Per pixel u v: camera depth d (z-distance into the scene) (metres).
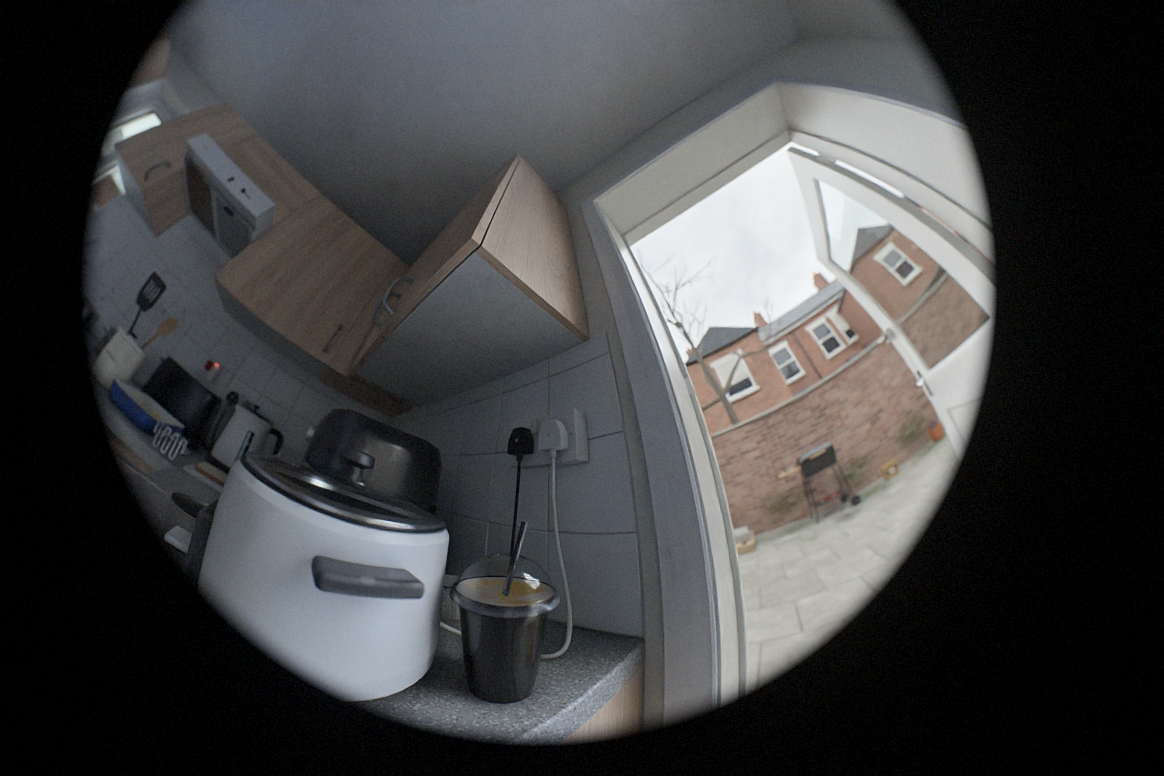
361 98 0.849
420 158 1.107
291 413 0.641
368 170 1.123
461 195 1.258
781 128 0.567
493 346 0.517
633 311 0.445
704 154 0.708
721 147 0.678
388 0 0.532
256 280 0.555
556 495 0.310
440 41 0.721
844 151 0.344
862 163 0.297
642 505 0.229
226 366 0.475
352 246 1.003
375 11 0.556
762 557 0.899
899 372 1.009
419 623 0.062
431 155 1.100
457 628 0.112
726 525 0.222
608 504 0.254
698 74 0.761
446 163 1.134
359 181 1.162
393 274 1.147
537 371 0.537
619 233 0.960
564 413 0.368
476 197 0.825
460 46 0.747
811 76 0.339
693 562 0.133
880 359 1.359
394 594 0.057
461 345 0.520
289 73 0.639
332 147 0.999
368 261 1.051
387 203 1.271
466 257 0.373
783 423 2.226
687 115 0.794
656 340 0.384
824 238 0.734
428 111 0.946
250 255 0.554
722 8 0.498
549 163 1.140
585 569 0.197
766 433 2.344
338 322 0.798
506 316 0.449
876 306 0.497
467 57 0.786
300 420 0.659
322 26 0.526
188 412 0.208
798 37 0.440
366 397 0.858
